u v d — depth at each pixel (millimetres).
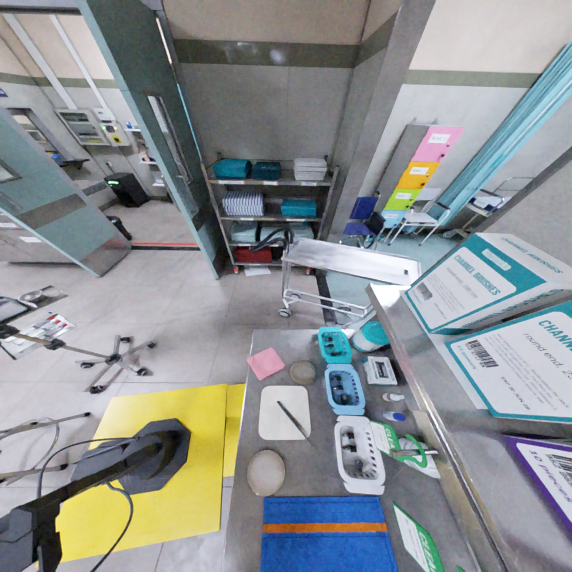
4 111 1420
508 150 1892
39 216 1602
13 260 2192
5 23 2188
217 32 1068
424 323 345
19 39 2285
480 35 1466
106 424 648
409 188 2117
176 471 561
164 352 1512
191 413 677
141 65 924
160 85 1070
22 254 2101
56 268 2278
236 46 1107
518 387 217
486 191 2203
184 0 982
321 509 446
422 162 1885
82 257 1960
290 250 1288
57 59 2419
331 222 1609
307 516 437
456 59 1570
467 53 1543
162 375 1380
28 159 1525
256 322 1747
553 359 191
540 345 201
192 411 681
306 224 2060
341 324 1637
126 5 828
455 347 297
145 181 3768
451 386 269
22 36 2244
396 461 512
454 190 2391
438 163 1893
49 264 2334
